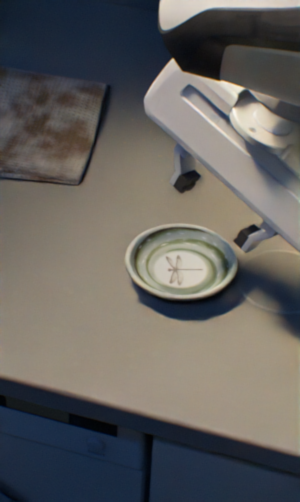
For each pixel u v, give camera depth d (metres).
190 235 0.859
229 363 0.772
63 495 0.976
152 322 0.802
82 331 0.792
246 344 0.787
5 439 0.927
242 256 0.863
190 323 0.802
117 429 0.844
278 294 0.829
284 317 0.810
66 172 0.935
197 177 0.788
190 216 0.901
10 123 0.987
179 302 0.819
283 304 0.821
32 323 0.797
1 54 1.097
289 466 0.724
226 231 0.887
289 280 0.842
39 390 0.753
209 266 0.840
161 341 0.787
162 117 0.759
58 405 0.760
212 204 0.914
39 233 0.878
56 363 0.767
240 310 0.814
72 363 0.767
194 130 0.742
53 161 0.947
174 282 0.825
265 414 0.735
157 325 0.799
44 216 0.895
